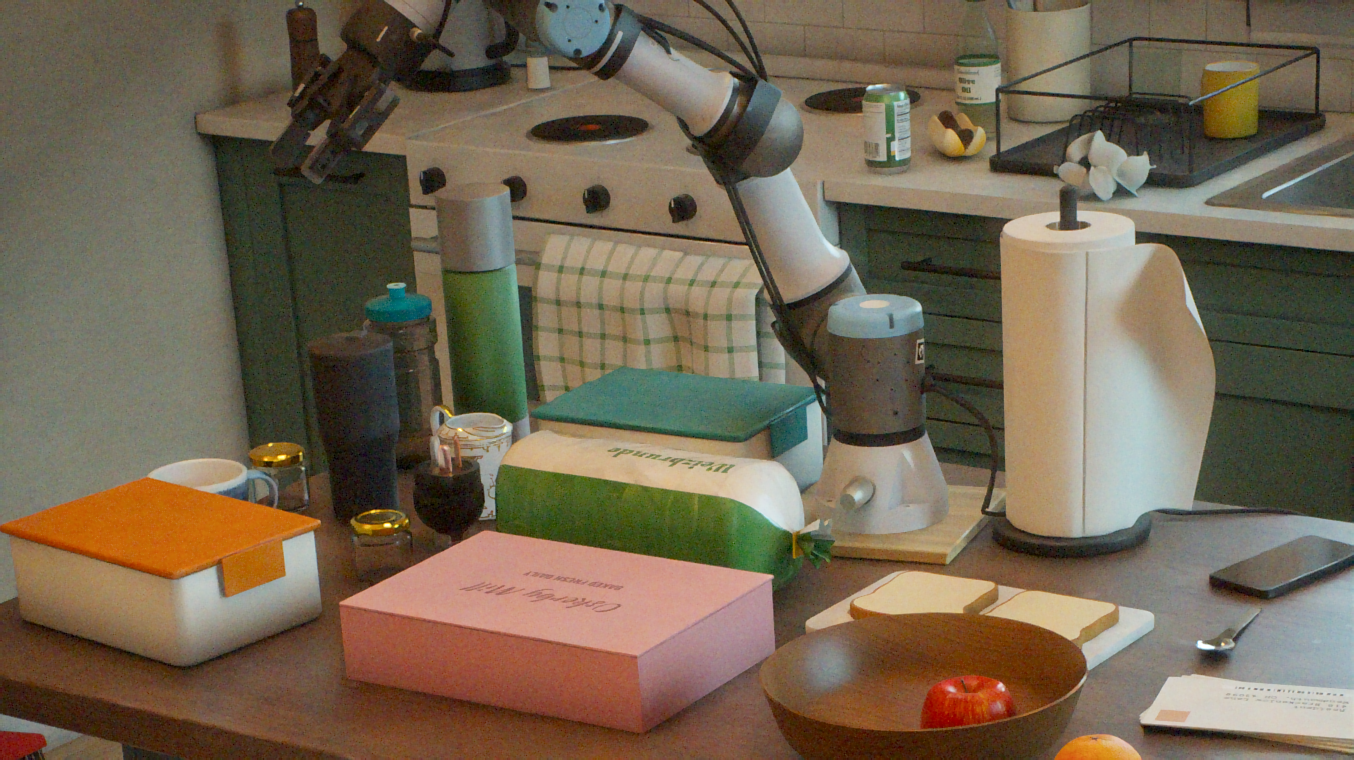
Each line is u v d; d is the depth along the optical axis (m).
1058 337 2.981
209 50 5.255
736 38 2.962
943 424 4.662
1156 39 4.823
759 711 2.729
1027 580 2.997
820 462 3.297
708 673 2.767
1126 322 2.988
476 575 2.873
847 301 3.097
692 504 2.933
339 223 5.209
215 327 5.375
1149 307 3.002
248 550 2.903
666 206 4.757
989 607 2.903
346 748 2.699
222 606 2.903
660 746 2.668
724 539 2.918
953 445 4.664
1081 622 2.817
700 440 3.172
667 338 4.731
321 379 3.209
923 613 2.693
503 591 2.830
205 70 5.256
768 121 2.975
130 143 5.150
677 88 2.950
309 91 2.984
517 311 3.424
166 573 2.854
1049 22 4.801
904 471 3.098
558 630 2.732
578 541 3.010
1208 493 4.460
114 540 2.940
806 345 3.151
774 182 3.101
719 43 5.399
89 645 2.962
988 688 2.550
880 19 5.206
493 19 5.353
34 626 3.017
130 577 2.894
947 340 4.609
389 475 3.260
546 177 4.867
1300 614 2.876
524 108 5.181
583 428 3.237
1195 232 4.286
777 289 3.098
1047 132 4.800
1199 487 4.464
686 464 2.965
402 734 2.722
